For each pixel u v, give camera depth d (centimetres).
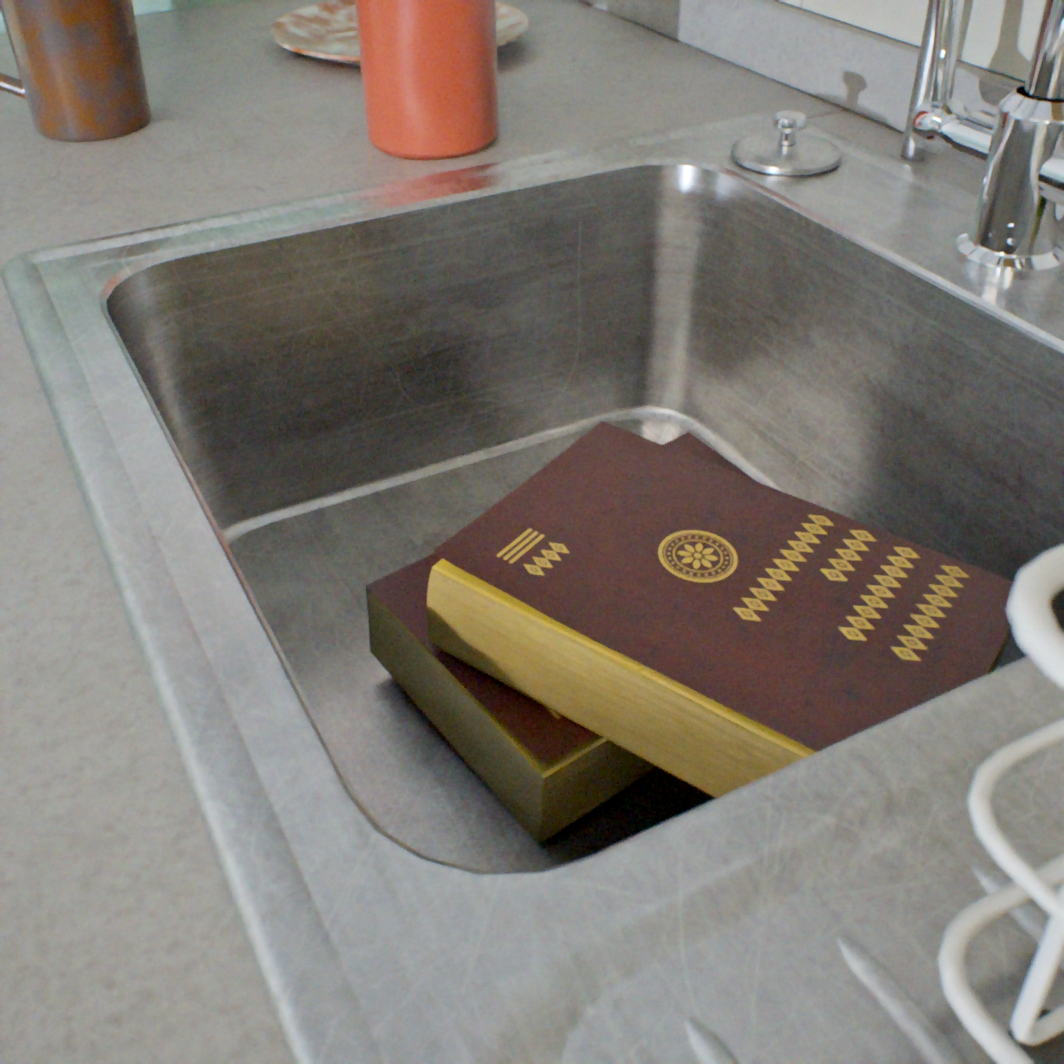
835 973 27.4
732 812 30.5
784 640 46.4
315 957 27.0
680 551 50.5
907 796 31.0
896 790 31.1
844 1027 26.3
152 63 89.9
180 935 27.9
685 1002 26.8
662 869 29.1
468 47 68.5
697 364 76.6
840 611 47.8
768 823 30.2
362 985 26.5
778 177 68.2
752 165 69.0
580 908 28.2
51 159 72.4
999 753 22.8
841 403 65.2
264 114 79.4
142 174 70.1
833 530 52.0
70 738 33.1
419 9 66.3
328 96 82.6
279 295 64.0
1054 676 18.0
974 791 22.1
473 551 49.2
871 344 62.0
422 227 66.1
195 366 63.5
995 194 55.8
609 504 52.8
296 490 70.4
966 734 32.6
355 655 60.4
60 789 31.6
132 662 35.6
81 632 36.8
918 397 59.8
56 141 75.2
